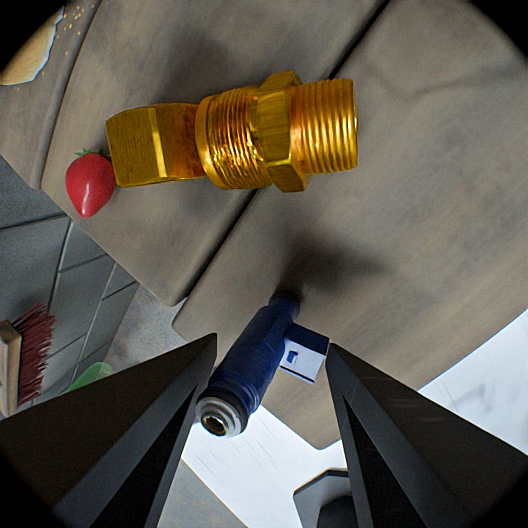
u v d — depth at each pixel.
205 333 0.148
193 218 0.128
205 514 1.564
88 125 0.130
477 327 0.104
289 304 0.116
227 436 0.068
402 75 0.086
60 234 0.532
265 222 0.118
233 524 1.506
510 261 0.093
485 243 0.094
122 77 0.116
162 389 0.057
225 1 0.094
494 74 0.077
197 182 0.122
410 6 0.078
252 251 0.124
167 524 1.820
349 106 0.070
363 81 0.090
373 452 0.067
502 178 0.086
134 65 0.113
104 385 0.054
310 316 0.126
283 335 0.097
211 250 0.136
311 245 0.115
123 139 0.086
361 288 0.114
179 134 0.087
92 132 0.131
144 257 0.145
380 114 0.092
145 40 0.108
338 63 0.098
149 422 0.051
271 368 0.084
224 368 0.076
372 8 0.085
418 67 0.084
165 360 0.070
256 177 0.086
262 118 0.074
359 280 0.113
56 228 0.511
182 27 0.102
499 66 0.076
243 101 0.078
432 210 0.097
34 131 0.143
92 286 0.780
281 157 0.076
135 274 0.151
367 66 0.089
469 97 0.082
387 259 0.107
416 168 0.094
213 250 0.139
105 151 0.132
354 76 0.091
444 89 0.084
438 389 0.269
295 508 0.404
